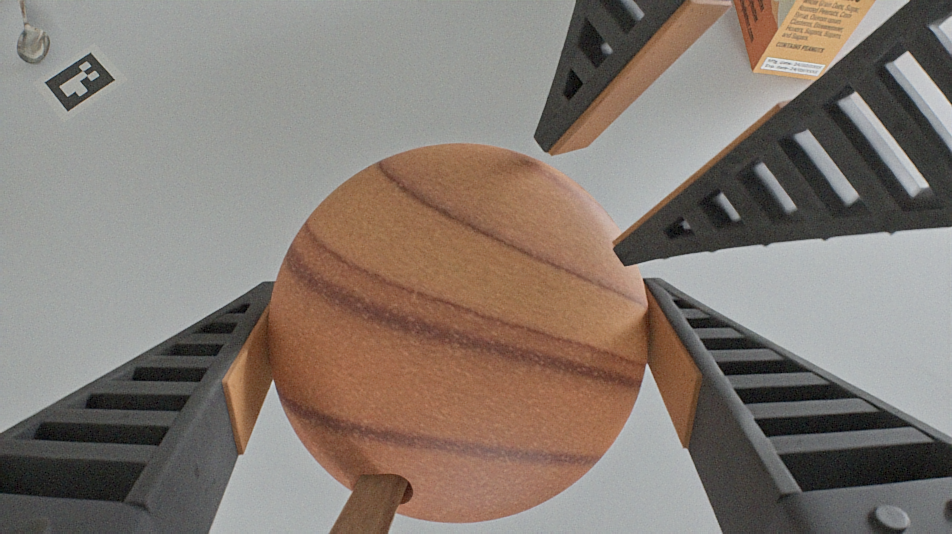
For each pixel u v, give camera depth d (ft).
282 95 1.564
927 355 1.381
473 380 0.379
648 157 1.563
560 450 0.398
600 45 0.363
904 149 0.247
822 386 0.326
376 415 0.381
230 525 1.121
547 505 1.183
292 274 0.391
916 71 1.809
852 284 1.449
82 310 1.277
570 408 0.394
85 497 0.274
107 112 1.507
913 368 1.364
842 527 0.231
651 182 1.530
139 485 0.250
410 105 1.578
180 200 1.411
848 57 0.251
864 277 1.460
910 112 0.246
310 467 1.180
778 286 1.430
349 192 0.394
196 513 0.289
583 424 0.399
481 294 0.380
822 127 0.269
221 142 1.489
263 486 1.157
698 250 0.331
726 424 0.305
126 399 0.316
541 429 0.391
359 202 0.390
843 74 0.255
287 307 0.389
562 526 1.168
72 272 1.313
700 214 0.325
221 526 1.118
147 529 0.240
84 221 1.369
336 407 0.384
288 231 1.397
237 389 0.345
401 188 0.390
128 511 0.237
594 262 0.398
